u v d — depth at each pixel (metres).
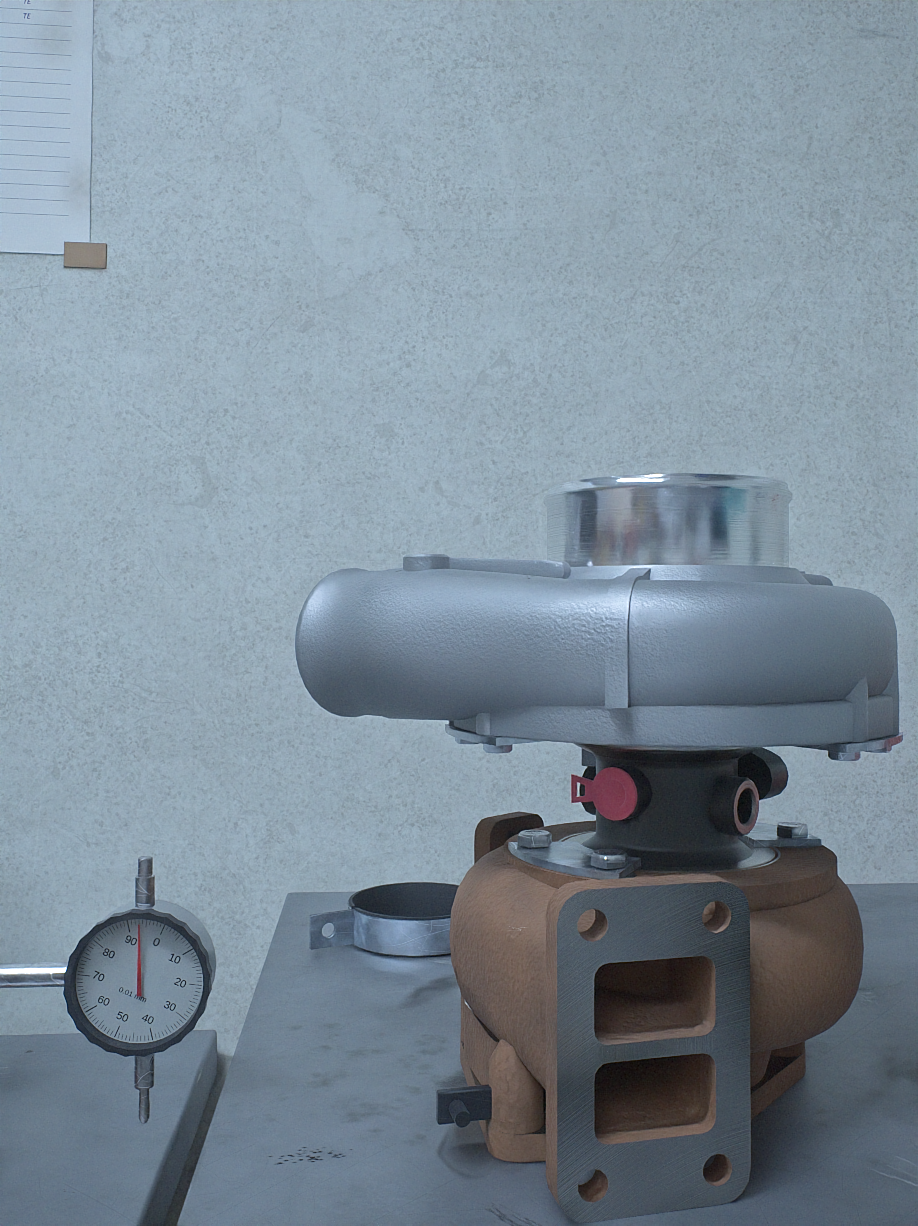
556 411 0.846
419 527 0.839
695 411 0.854
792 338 0.859
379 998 0.590
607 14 0.849
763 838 0.491
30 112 0.818
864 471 0.863
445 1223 0.375
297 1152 0.423
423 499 0.839
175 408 0.826
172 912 0.468
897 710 0.440
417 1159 0.418
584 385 0.848
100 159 0.823
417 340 0.839
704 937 0.386
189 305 0.827
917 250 0.866
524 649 0.411
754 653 0.391
